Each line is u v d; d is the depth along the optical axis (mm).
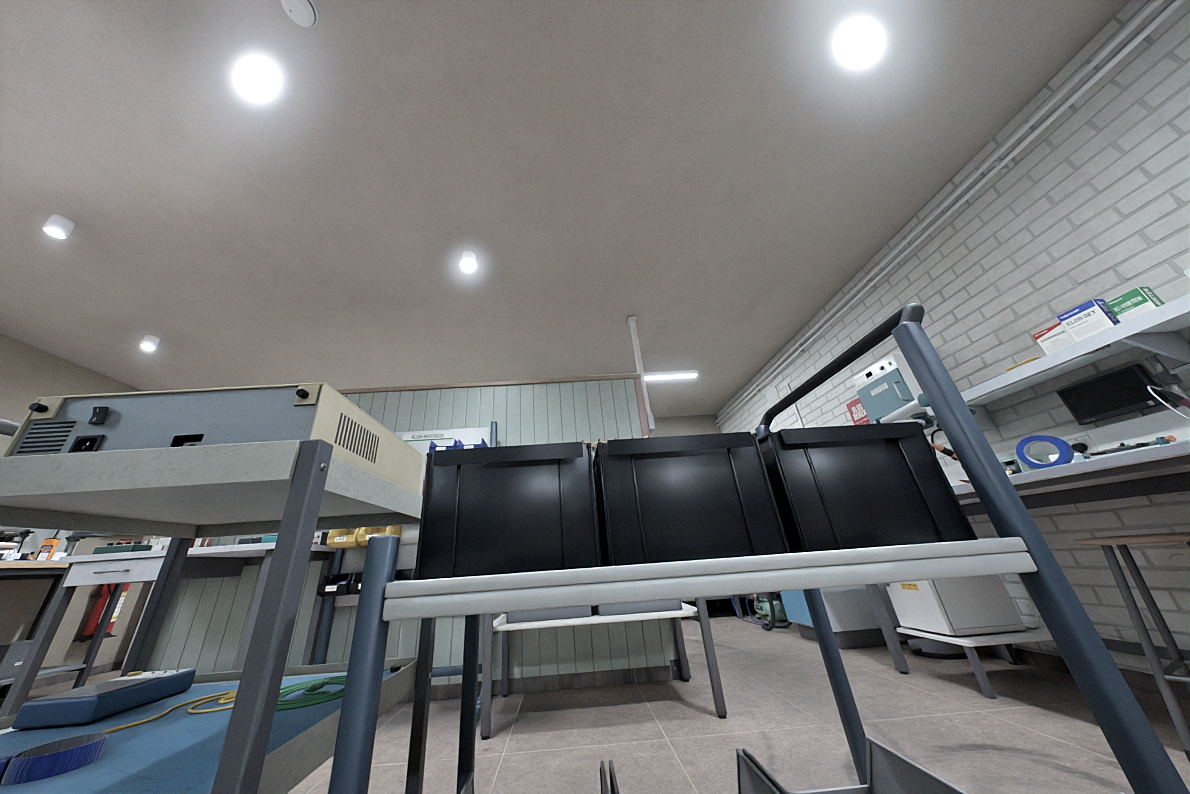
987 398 1856
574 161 1813
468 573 403
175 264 2227
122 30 1288
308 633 1981
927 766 1065
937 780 473
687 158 1836
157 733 441
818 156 1871
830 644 700
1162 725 1191
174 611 2073
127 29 1286
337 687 575
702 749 1244
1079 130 1543
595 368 3784
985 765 1051
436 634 2038
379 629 349
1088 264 1538
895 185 2054
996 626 1636
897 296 2403
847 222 2270
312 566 2178
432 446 2233
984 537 1980
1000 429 1879
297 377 3555
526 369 3708
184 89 1451
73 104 1472
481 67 1449
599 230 2203
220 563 1979
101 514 614
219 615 2067
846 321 2832
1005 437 1859
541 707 1709
